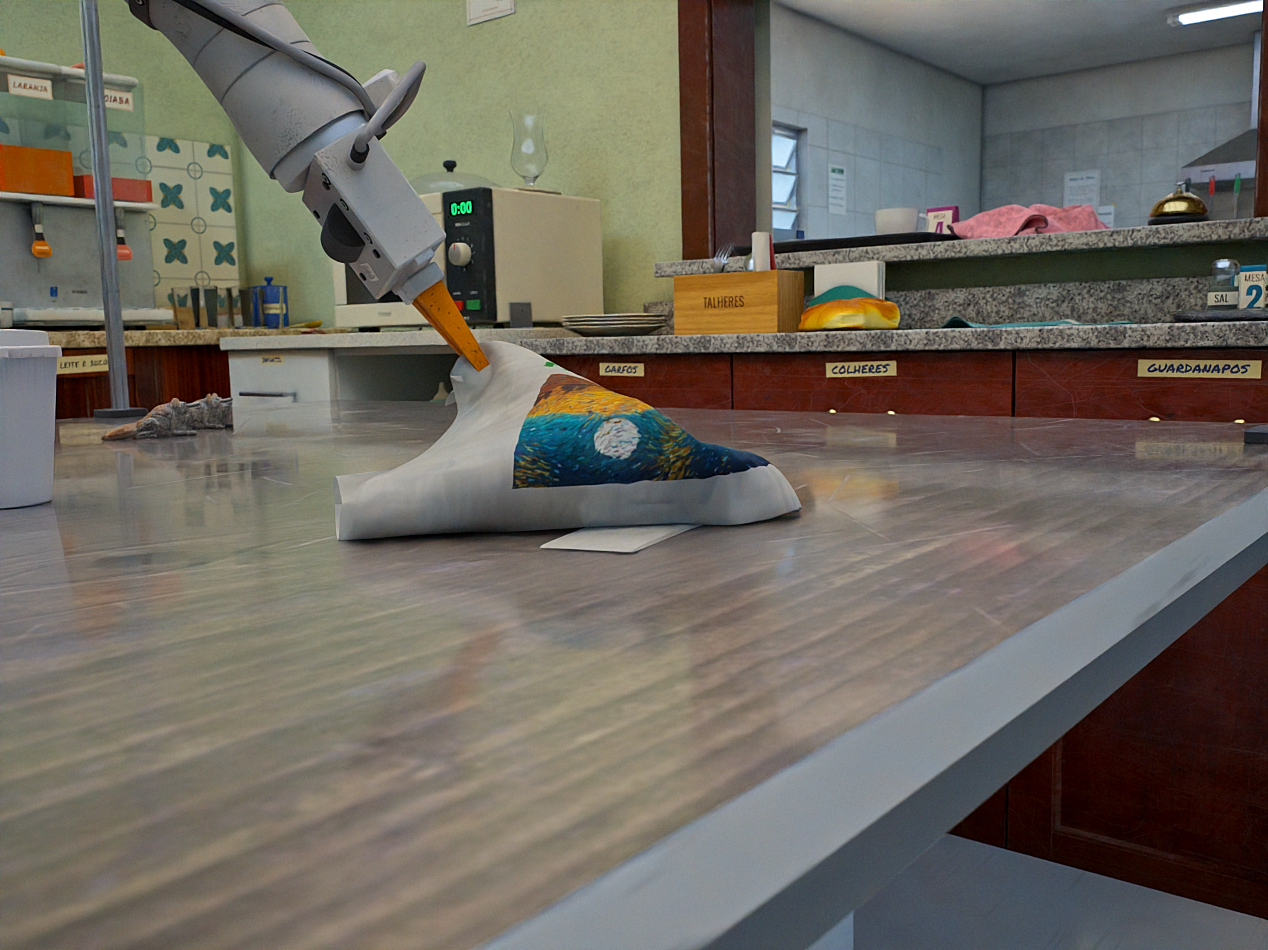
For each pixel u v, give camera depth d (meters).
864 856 0.341
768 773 0.279
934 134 6.903
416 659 0.387
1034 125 7.249
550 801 0.266
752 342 1.768
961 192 7.263
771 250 1.991
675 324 2.036
